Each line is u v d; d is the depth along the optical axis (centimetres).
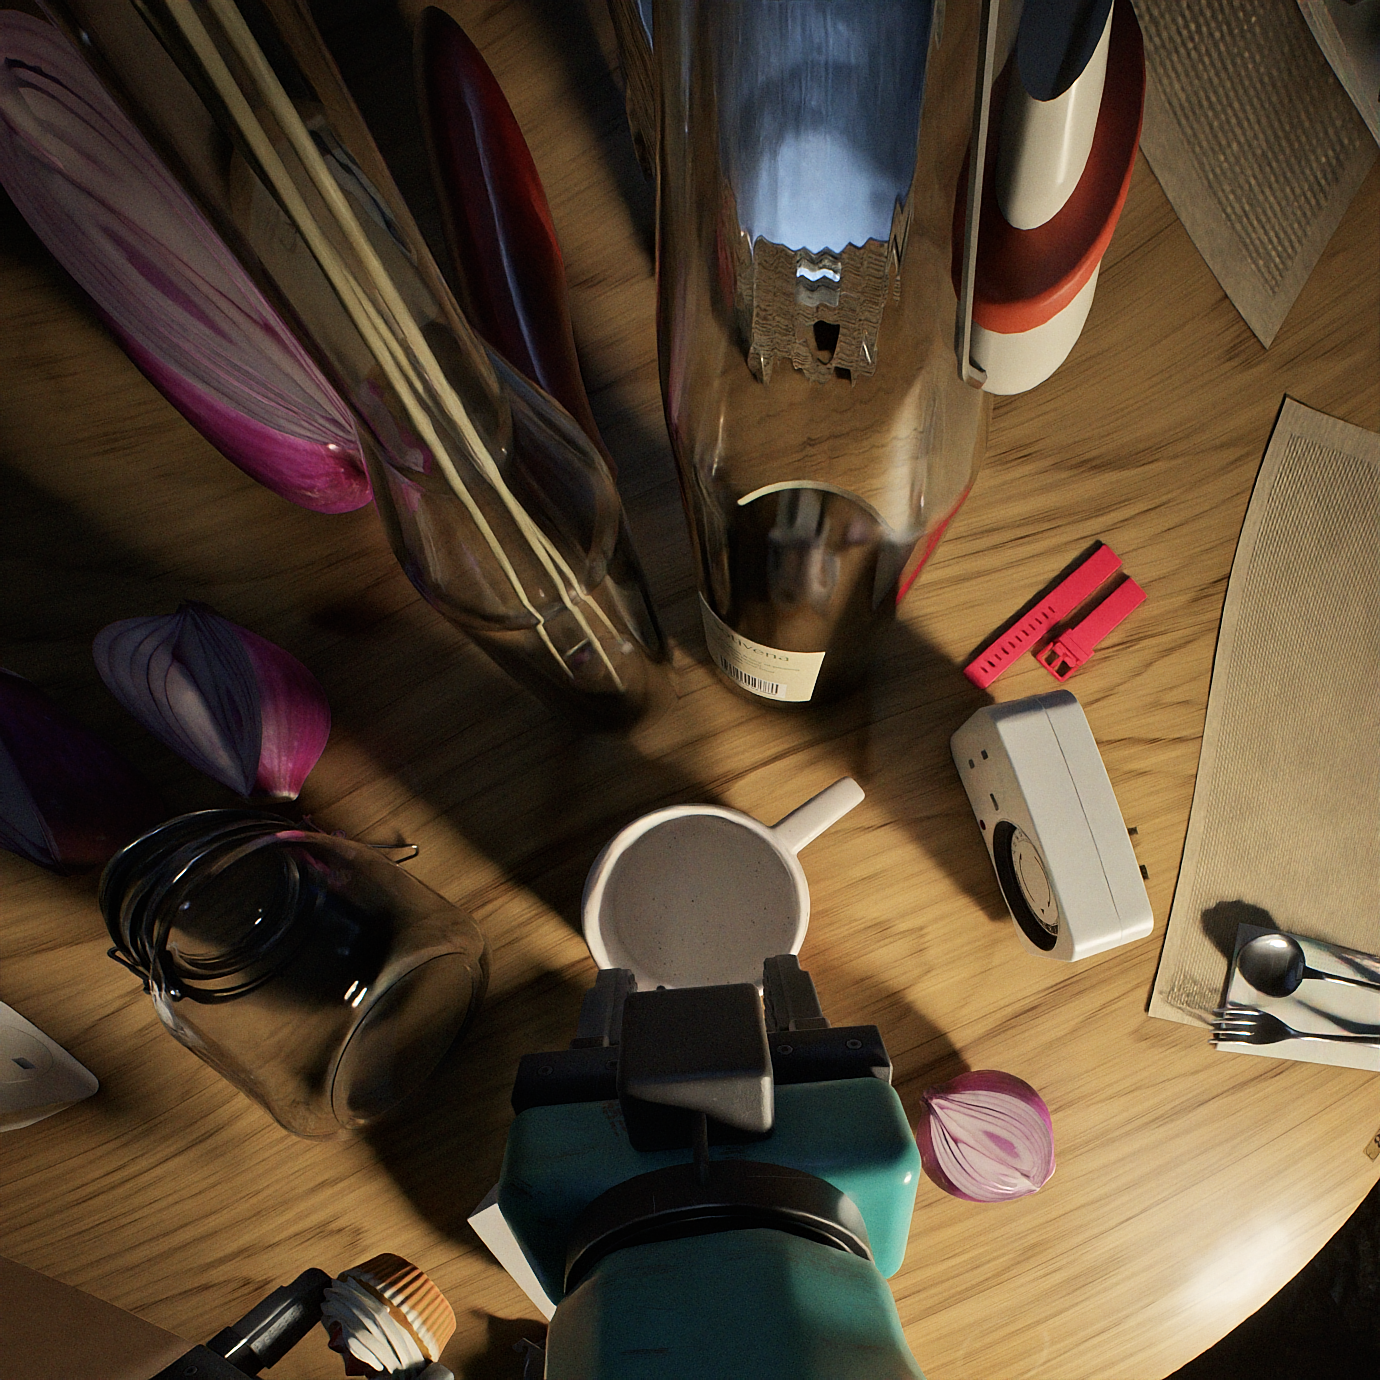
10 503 24.9
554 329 22.6
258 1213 35.3
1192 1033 39.7
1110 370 27.9
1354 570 32.1
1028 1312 44.1
